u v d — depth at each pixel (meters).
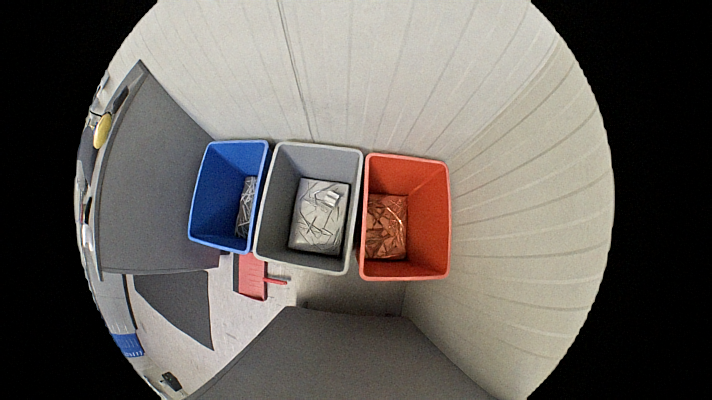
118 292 0.493
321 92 0.404
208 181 0.610
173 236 0.474
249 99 0.431
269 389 0.204
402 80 0.332
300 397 0.202
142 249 0.309
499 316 0.242
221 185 0.701
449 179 0.611
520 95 0.232
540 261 0.181
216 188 0.667
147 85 0.221
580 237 0.085
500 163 0.340
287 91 0.405
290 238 0.770
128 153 0.233
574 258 0.090
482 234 0.391
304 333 0.511
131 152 0.246
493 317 0.260
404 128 0.502
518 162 0.275
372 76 0.337
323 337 0.504
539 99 0.173
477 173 0.441
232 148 0.622
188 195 0.556
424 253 0.670
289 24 0.218
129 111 0.188
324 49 0.279
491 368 0.171
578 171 0.098
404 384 0.259
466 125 0.417
